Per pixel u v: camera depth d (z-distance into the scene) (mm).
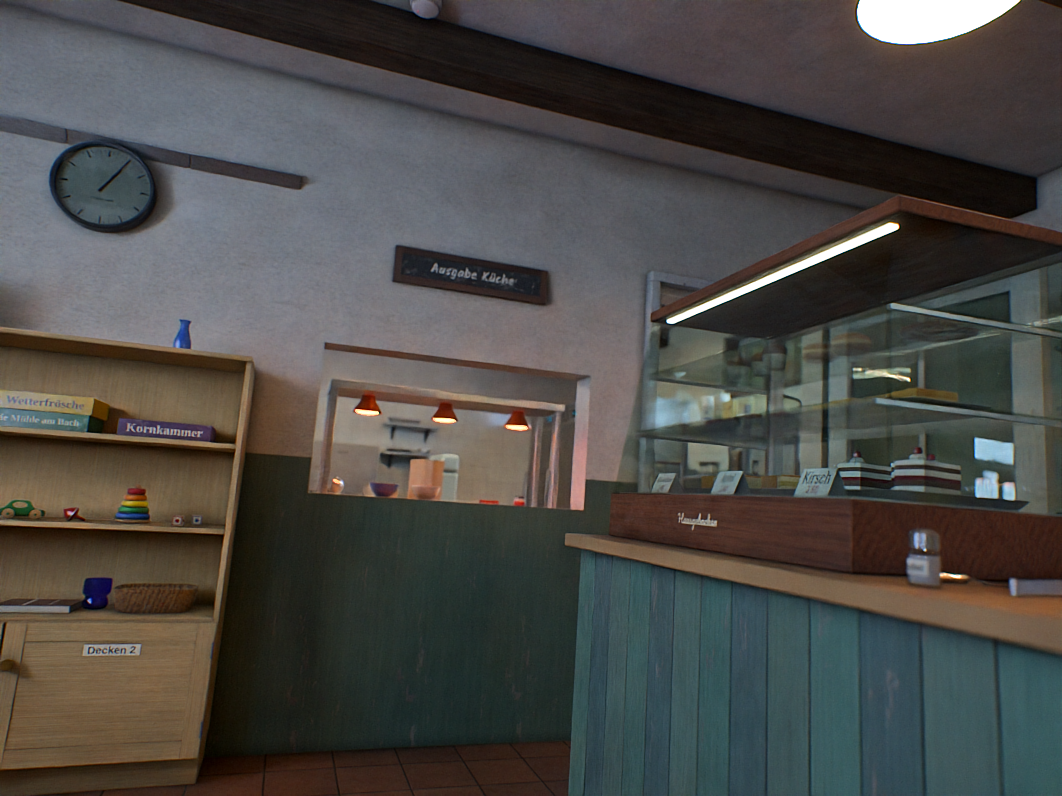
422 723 2955
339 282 3055
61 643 2328
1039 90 2879
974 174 3439
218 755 2713
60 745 2299
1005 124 3124
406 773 2654
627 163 3570
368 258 3106
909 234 1389
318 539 2908
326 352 7587
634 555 1628
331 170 3100
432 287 3172
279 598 2838
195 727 2416
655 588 1624
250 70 3041
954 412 1286
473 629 3063
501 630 3101
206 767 2606
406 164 3209
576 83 2818
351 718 2872
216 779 2507
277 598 2836
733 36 2654
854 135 3236
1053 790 787
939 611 877
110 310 2770
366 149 3159
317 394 2973
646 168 3602
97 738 2330
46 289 2713
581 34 2694
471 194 3290
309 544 2895
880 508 1197
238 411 2859
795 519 1299
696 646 1445
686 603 1496
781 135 3108
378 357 7753
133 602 2480
